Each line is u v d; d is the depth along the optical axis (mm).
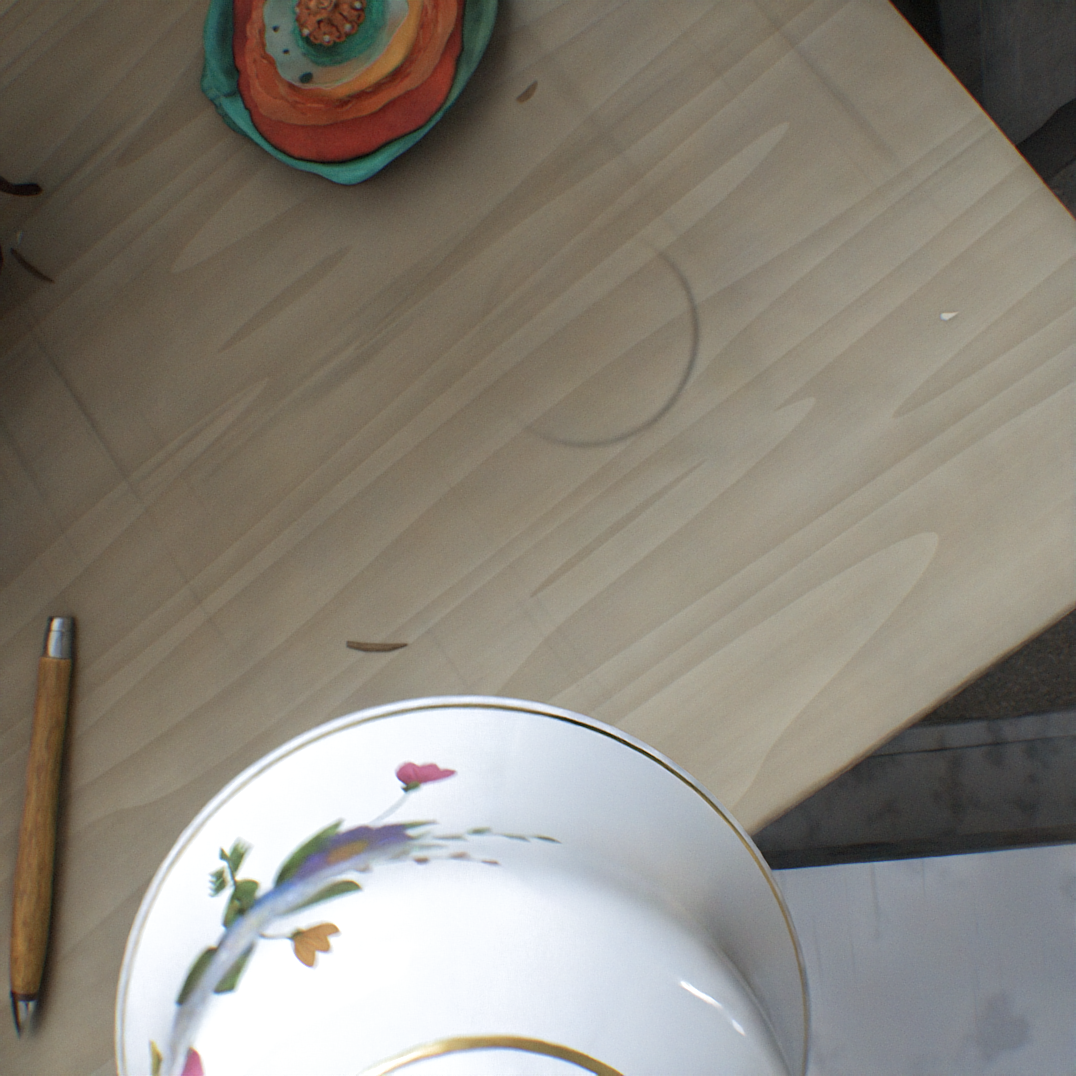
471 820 144
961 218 429
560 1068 114
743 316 446
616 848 146
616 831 151
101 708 502
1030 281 423
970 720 1155
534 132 465
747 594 444
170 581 496
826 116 440
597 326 458
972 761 1138
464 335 470
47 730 496
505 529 465
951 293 429
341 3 455
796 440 441
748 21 447
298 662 482
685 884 150
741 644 444
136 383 502
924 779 1148
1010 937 579
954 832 1141
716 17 450
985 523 425
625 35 458
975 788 1137
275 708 484
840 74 439
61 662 497
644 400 454
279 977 120
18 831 511
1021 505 422
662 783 168
